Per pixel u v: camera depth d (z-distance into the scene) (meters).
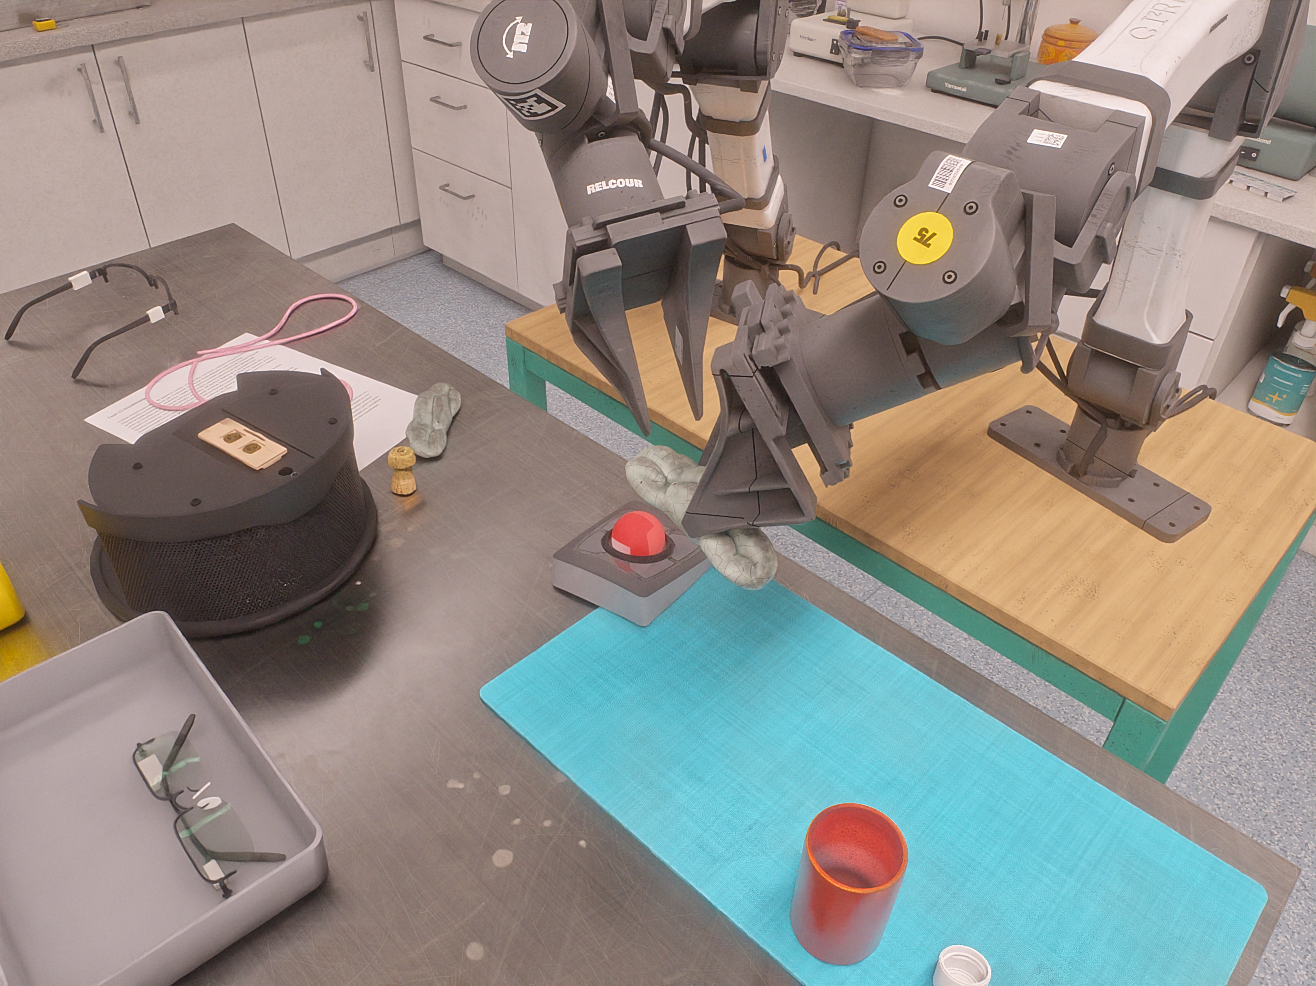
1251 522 0.827
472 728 0.664
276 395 0.777
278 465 0.707
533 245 2.801
